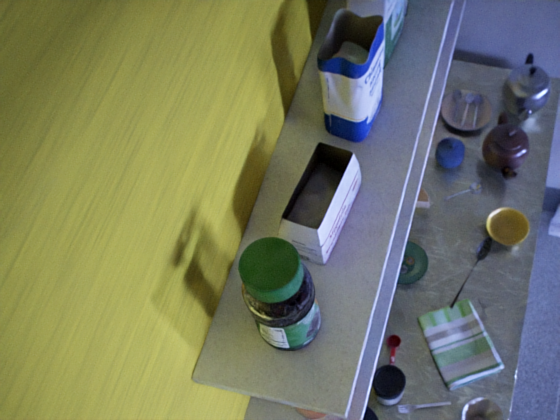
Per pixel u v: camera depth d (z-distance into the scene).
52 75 0.374
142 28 0.461
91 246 0.458
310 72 0.902
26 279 0.393
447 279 1.722
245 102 0.705
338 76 0.745
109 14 0.417
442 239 1.771
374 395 1.564
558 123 2.297
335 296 0.765
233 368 0.731
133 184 0.498
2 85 0.337
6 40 0.332
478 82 1.989
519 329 1.663
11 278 0.378
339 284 0.771
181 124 0.558
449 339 1.636
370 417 1.319
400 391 1.490
